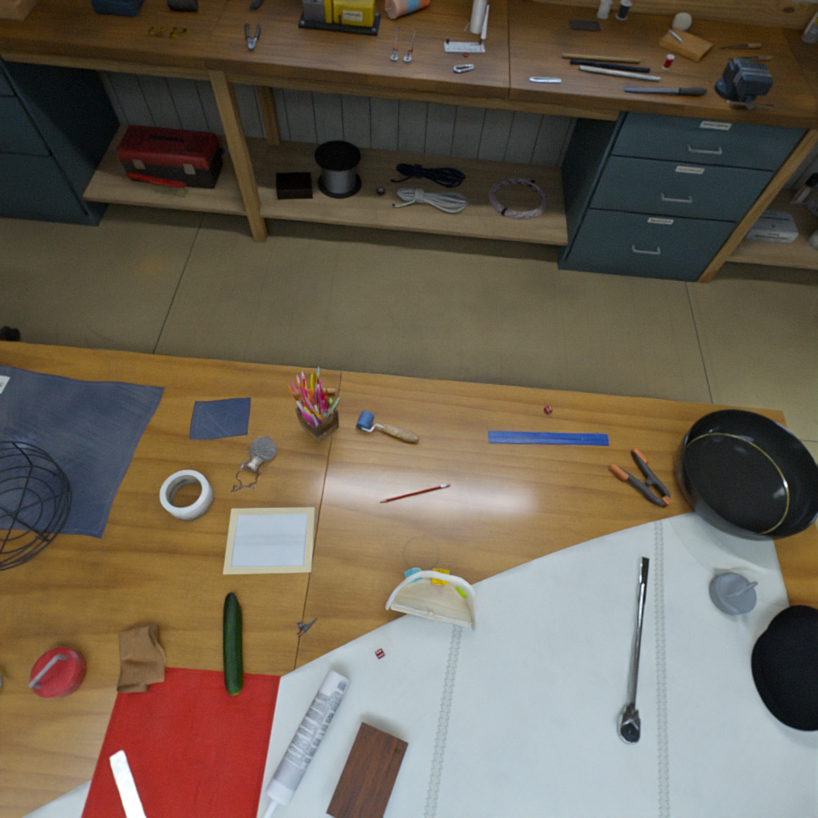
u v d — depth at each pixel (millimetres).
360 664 1106
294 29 2026
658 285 2739
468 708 1079
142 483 1262
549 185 2789
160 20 2003
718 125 2019
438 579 1098
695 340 2583
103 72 2625
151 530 1212
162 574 1168
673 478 1346
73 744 1015
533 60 2019
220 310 2509
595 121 2335
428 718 1067
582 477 1333
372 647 1123
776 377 2508
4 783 981
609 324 2600
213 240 2712
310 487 1281
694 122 2016
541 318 2594
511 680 1108
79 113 2490
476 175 2793
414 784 1014
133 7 1980
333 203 2635
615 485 1328
